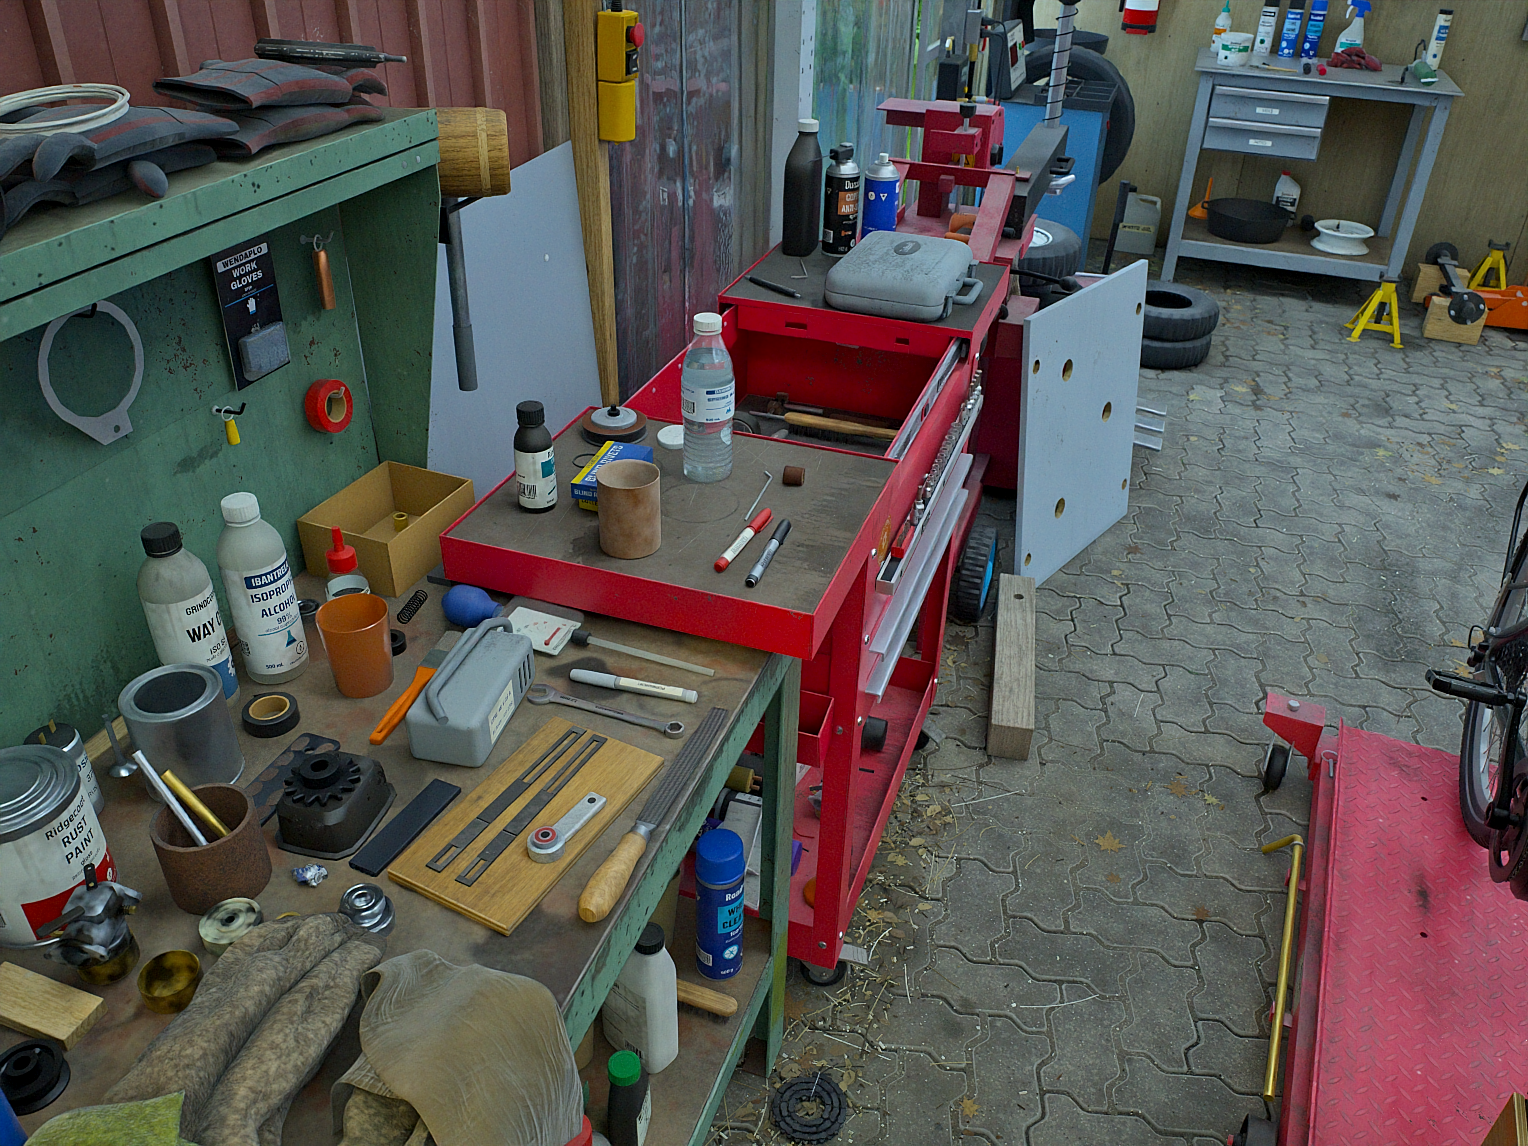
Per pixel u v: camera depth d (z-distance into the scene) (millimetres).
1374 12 4901
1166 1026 1948
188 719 1043
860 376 2185
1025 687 2568
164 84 1053
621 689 1245
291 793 1034
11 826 889
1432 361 4519
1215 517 3425
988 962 2058
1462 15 4805
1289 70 4683
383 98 1471
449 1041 800
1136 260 5473
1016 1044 1912
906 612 1829
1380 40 4945
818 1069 1863
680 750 1170
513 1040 816
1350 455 3794
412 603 1348
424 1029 818
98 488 1109
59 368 1040
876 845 2113
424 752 1134
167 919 971
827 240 2258
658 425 1613
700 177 2454
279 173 1051
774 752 1573
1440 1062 1703
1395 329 4622
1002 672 2612
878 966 2034
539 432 1354
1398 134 5099
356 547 1364
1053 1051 1905
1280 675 2781
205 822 993
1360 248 4986
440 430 1665
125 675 1187
